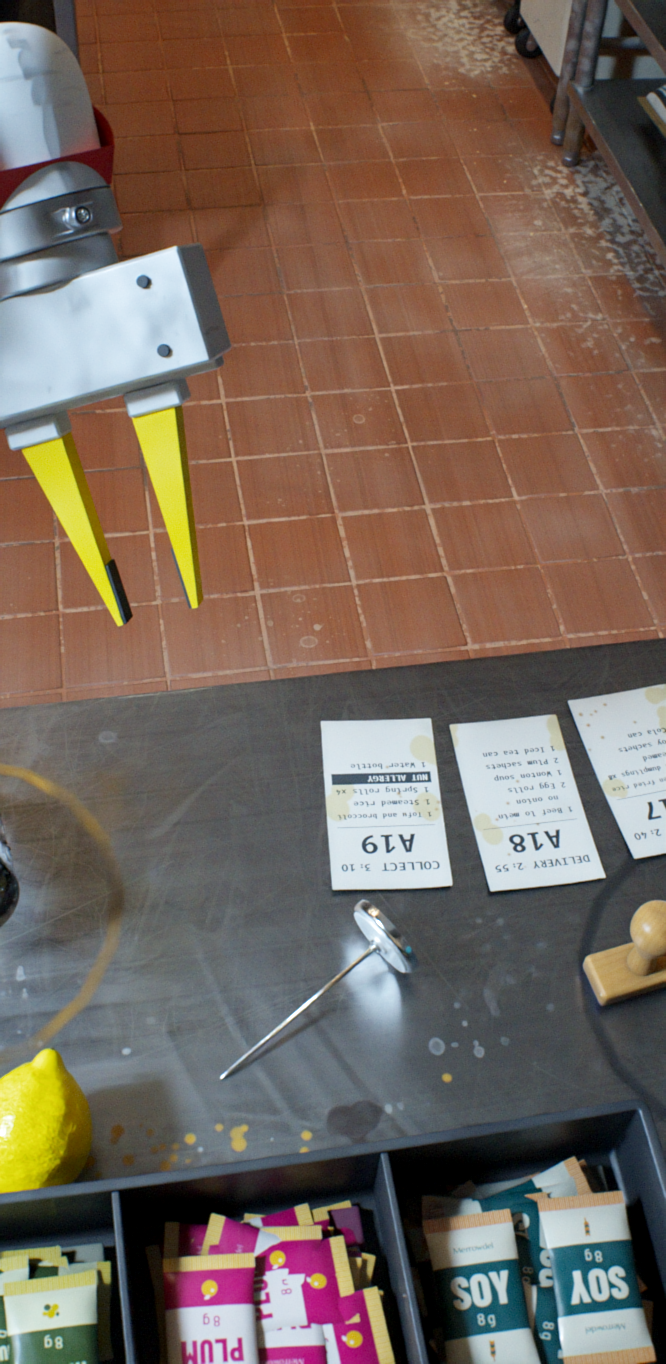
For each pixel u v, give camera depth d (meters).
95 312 0.631
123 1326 0.625
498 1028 0.801
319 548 2.270
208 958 0.821
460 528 2.315
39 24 2.322
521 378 2.570
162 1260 0.692
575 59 2.929
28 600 2.172
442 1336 0.666
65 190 0.610
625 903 0.857
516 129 3.144
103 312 0.630
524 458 2.429
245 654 2.124
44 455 0.674
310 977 0.816
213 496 2.334
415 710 0.944
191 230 2.825
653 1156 0.686
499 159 3.055
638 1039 0.800
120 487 2.339
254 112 3.138
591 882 0.865
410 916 0.845
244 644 2.136
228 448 2.412
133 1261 0.701
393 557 2.266
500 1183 0.727
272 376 2.539
